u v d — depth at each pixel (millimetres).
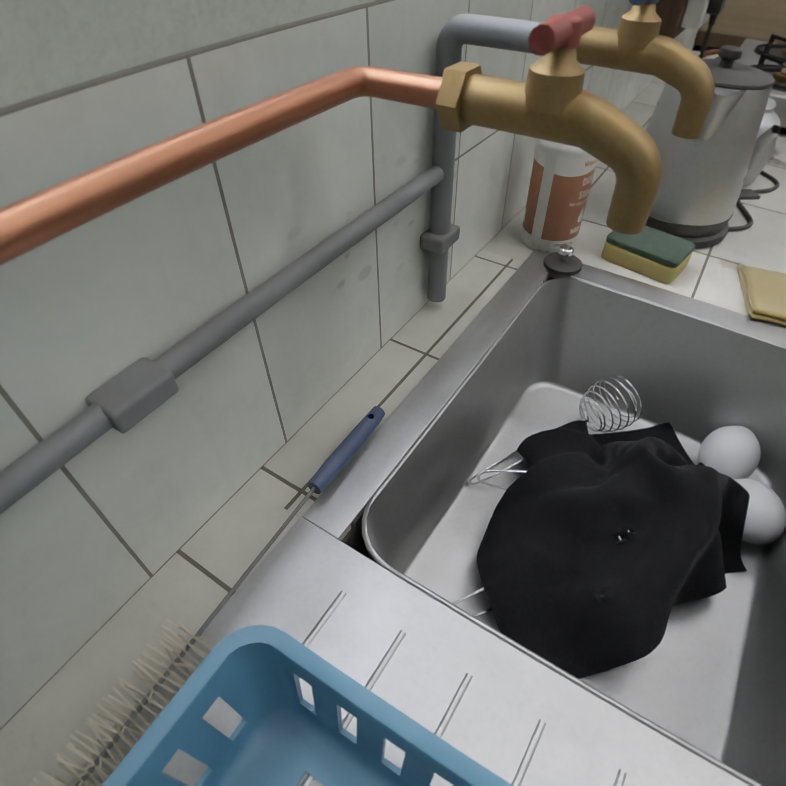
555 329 673
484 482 570
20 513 259
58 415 258
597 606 458
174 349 290
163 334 295
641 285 615
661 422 670
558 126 236
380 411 460
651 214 670
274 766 283
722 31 1572
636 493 491
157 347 295
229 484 408
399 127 412
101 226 239
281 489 422
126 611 352
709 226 657
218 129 219
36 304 227
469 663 325
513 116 245
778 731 369
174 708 234
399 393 497
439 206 492
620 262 645
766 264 654
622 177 237
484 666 324
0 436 235
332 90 265
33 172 204
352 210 404
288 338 399
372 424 449
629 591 450
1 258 166
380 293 495
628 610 441
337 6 317
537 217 644
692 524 462
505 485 615
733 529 533
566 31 209
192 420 344
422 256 540
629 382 635
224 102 268
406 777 261
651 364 632
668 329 595
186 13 239
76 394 262
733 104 558
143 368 279
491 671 322
